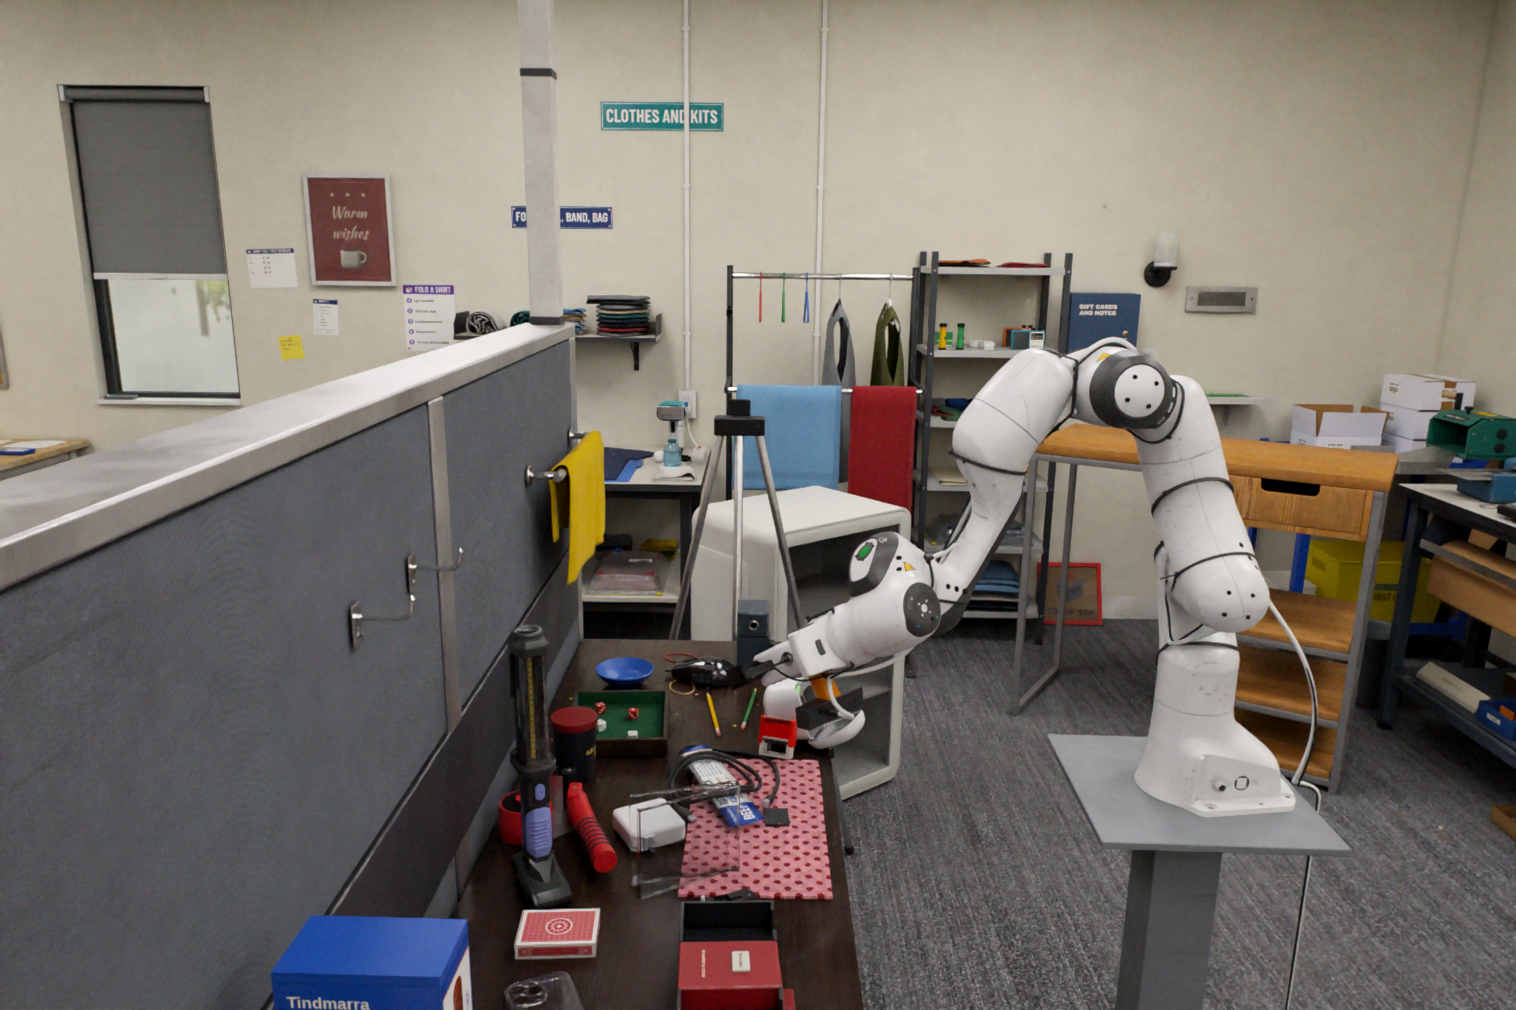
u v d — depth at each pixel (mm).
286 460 839
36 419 4657
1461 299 4381
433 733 1237
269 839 824
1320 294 4469
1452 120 4300
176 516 691
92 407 4641
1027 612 4451
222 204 4432
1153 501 1517
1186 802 1559
